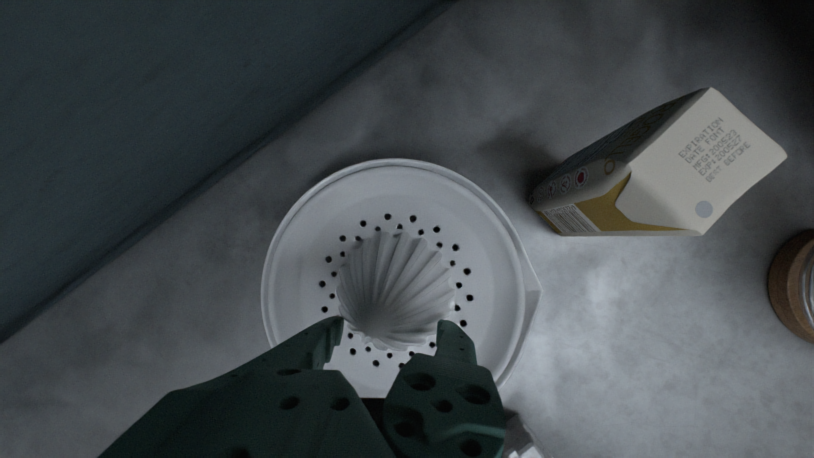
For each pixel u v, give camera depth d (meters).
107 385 0.223
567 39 0.205
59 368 0.226
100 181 0.185
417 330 0.119
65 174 0.167
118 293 0.225
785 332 0.188
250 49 0.170
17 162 0.146
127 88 0.148
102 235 0.229
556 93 0.205
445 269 0.150
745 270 0.191
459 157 0.208
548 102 0.205
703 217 0.096
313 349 0.093
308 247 0.158
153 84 0.154
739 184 0.097
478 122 0.208
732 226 0.193
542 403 0.198
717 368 0.191
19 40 0.110
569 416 0.197
